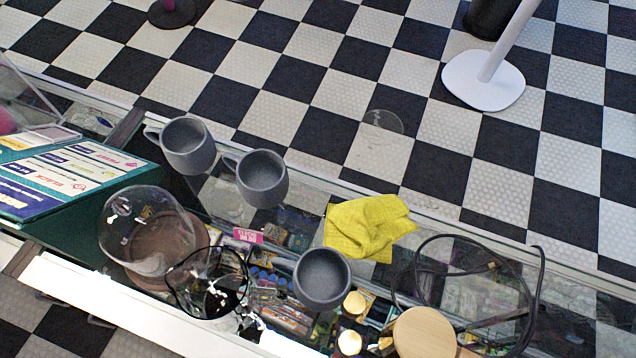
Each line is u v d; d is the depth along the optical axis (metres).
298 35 2.290
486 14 2.160
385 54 2.221
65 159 0.645
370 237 0.670
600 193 1.801
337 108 2.029
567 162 1.880
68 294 0.638
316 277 0.646
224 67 2.161
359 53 2.223
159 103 2.033
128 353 1.456
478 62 2.171
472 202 1.772
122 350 1.461
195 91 2.075
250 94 2.069
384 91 2.088
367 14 2.384
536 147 1.921
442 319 0.502
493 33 2.233
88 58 2.181
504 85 2.090
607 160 1.887
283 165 0.651
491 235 0.694
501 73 2.132
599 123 1.994
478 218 1.734
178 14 2.319
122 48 2.222
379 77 2.136
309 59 2.197
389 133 1.954
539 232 1.705
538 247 0.679
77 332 1.491
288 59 2.196
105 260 0.661
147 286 0.629
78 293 0.638
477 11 2.197
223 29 2.308
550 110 2.033
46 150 0.657
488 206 1.763
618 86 2.115
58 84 0.856
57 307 1.534
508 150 1.911
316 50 2.232
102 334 1.488
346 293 0.560
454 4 2.434
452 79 2.109
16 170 0.573
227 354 0.596
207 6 2.404
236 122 1.978
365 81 2.121
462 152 1.903
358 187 0.738
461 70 2.141
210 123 1.974
